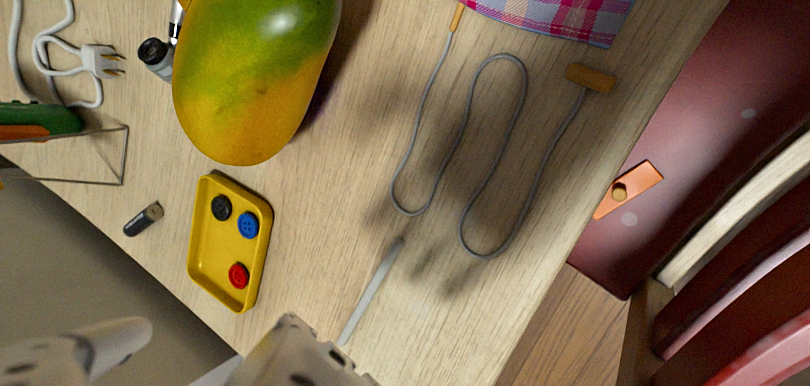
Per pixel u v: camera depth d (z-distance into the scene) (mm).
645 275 447
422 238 287
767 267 290
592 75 214
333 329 341
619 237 452
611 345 770
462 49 251
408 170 283
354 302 326
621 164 223
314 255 337
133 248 461
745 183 411
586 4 215
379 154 292
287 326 130
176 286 435
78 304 431
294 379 93
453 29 248
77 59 445
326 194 321
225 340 412
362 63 286
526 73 235
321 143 314
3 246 468
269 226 348
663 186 425
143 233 447
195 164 388
